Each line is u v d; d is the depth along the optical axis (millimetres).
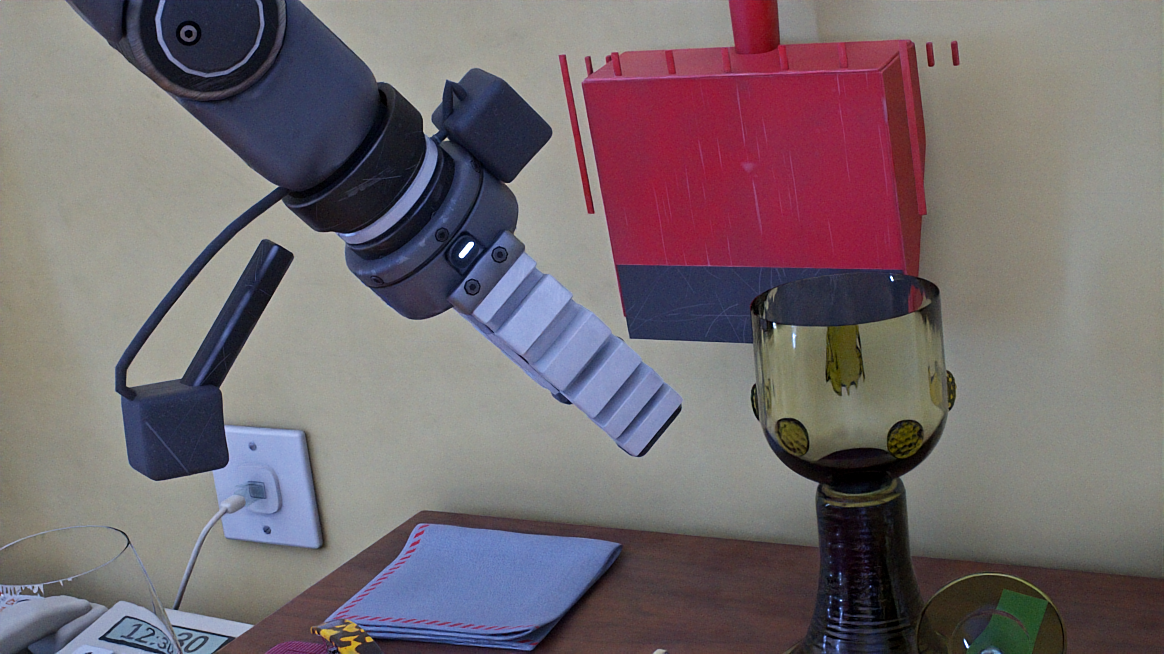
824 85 884
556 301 546
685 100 922
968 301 965
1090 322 937
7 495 1366
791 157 908
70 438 1316
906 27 938
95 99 1211
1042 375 958
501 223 548
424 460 1168
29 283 1290
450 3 1061
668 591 998
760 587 989
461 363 1132
